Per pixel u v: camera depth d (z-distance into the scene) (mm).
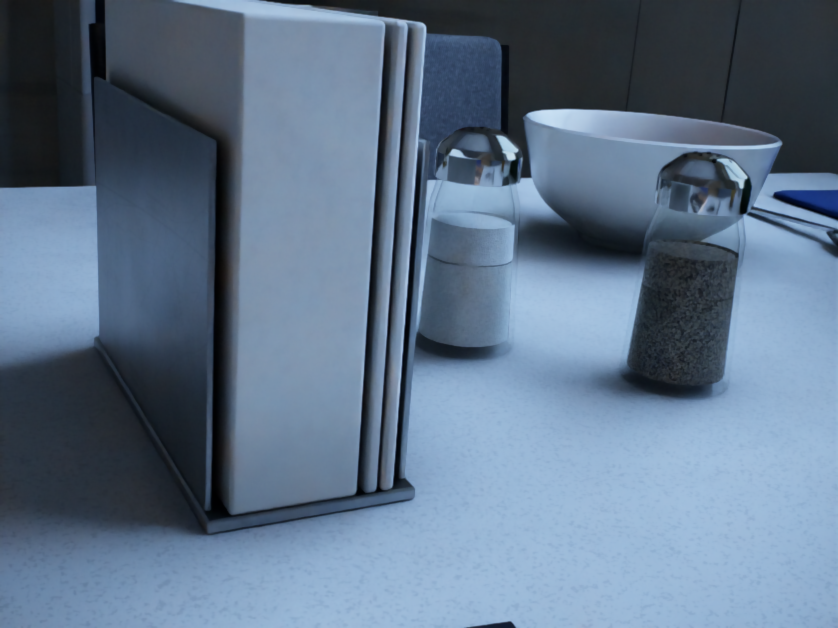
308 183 248
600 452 331
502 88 1202
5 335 394
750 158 556
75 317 419
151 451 308
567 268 554
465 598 246
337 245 256
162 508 276
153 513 273
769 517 296
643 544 276
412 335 280
